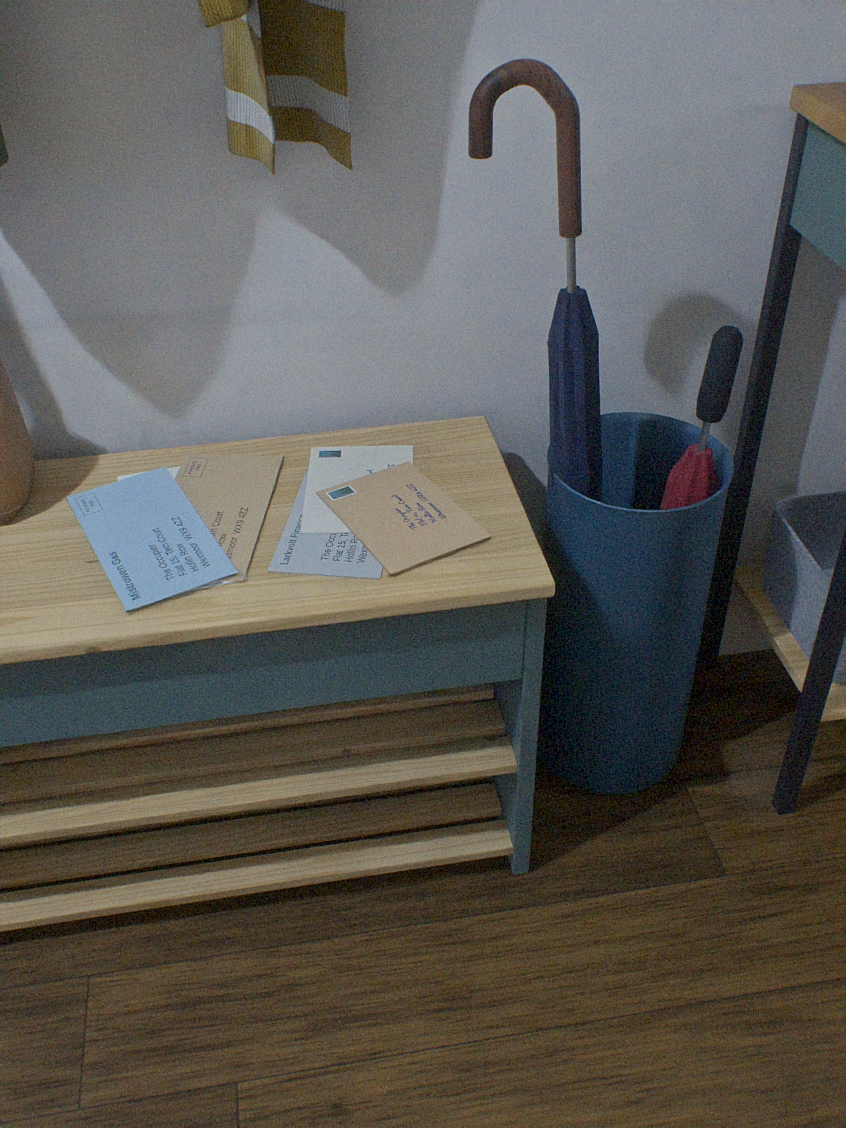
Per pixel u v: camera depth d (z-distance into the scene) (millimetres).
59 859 1313
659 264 1256
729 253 1263
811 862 1350
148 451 1249
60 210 1110
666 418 1306
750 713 1547
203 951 1268
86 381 1227
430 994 1221
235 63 1002
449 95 1106
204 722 1284
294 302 1211
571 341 1106
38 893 1276
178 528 1119
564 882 1333
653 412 1378
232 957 1261
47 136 1066
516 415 1347
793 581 1379
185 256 1160
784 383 1384
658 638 1274
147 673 1054
